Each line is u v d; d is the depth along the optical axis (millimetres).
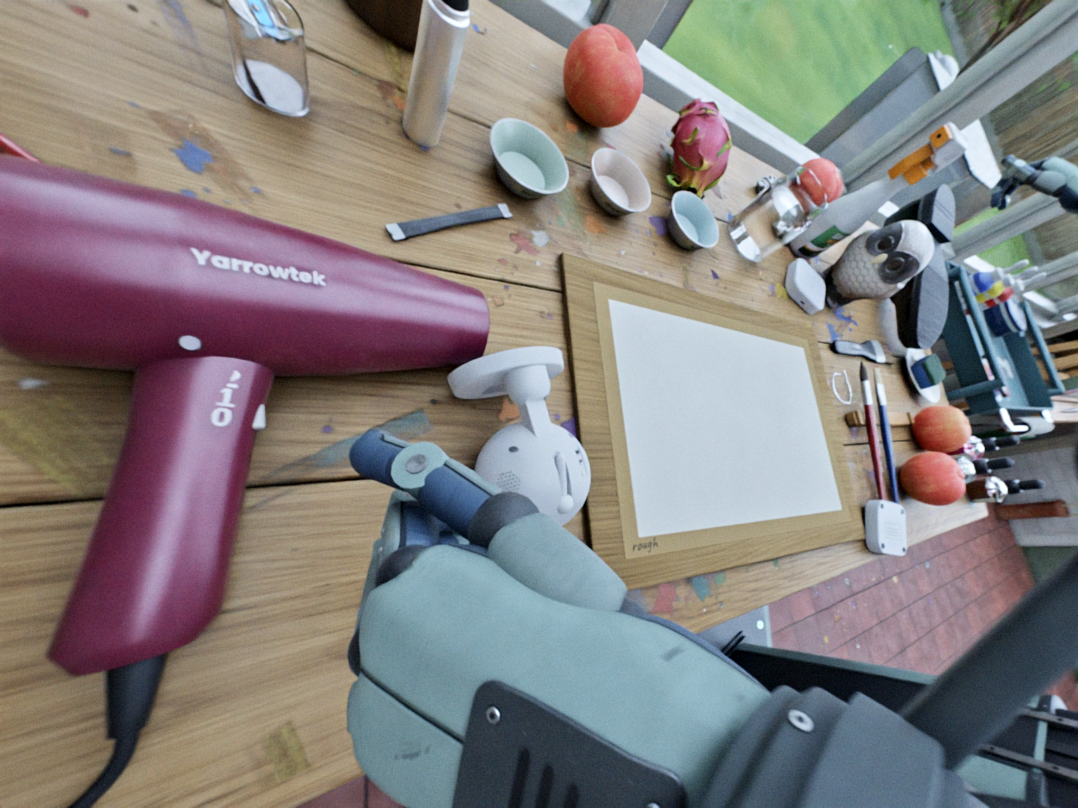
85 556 187
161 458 195
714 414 467
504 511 107
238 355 212
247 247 203
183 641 198
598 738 71
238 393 214
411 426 299
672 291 484
